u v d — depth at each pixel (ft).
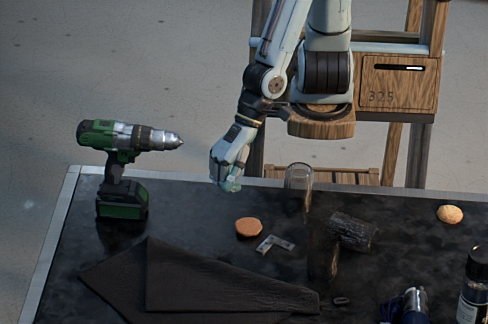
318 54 9.464
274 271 8.462
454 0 17.482
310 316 8.122
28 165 13.519
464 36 16.653
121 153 8.565
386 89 10.083
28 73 15.040
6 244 12.411
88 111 14.470
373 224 8.974
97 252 8.479
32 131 14.050
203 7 16.738
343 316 8.147
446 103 15.234
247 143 8.541
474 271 7.700
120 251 8.506
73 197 8.955
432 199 9.279
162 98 14.822
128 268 8.350
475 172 14.079
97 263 8.385
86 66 15.276
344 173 12.094
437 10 9.789
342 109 9.681
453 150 14.407
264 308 8.101
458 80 15.704
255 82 8.541
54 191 13.178
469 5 17.394
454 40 16.541
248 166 10.402
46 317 7.919
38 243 12.463
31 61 15.270
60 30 15.939
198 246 8.616
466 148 14.462
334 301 8.223
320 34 9.340
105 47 15.682
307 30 9.353
